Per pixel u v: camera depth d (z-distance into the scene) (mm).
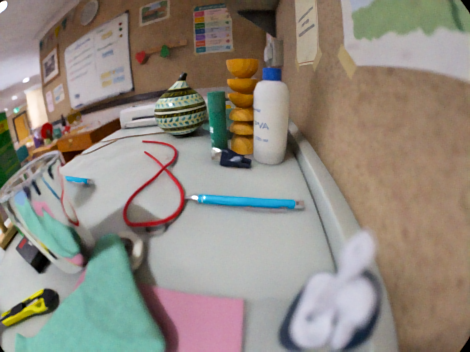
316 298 72
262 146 255
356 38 101
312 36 208
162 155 319
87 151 392
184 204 197
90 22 883
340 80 155
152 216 180
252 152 302
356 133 138
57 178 89
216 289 112
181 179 243
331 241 137
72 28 884
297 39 293
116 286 88
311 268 120
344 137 163
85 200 203
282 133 242
